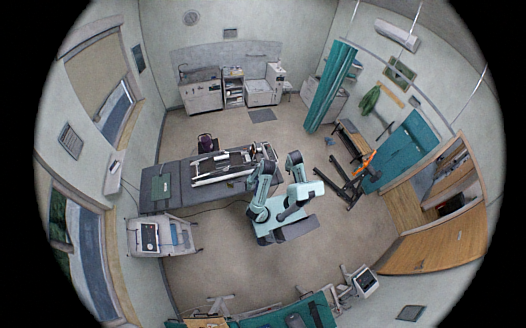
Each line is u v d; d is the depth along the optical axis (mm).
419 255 863
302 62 3132
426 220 2077
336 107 2934
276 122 3109
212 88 2479
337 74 1734
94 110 626
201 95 2517
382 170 1904
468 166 944
